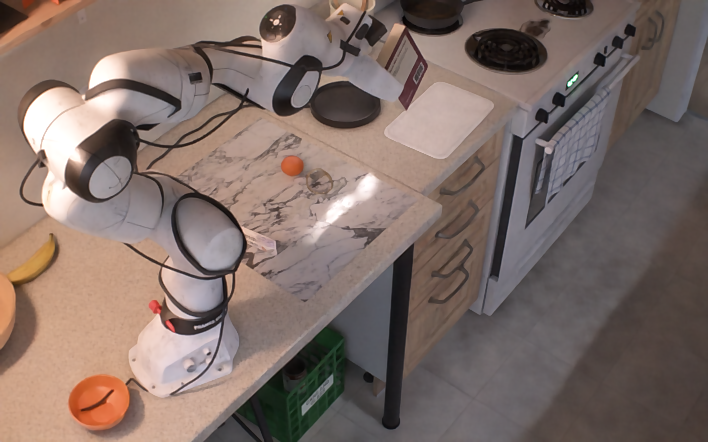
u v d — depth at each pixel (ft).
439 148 7.138
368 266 6.207
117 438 5.130
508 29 8.495
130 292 5.984
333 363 8.503
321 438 8.616
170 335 5.307
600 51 8.647
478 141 7.268
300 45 4.612
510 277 9.560
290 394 7.943
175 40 6.865
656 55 11.407
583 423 8.758
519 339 9.558
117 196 4.213
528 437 8.642
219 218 4.727
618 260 10.438
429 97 7.639
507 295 9.787
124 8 6.254
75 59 6.089
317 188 6.779
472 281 9.097
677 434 8.633
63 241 6.323
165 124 7.228
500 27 8.551
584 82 8.579
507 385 9.111
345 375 9.185
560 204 9.793
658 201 11.217
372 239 6.394
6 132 5.850
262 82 4.697
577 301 9.962
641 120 12.475
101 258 6.209
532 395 9.018
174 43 6.871
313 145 7.152
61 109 3.842
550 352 9.429
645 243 10.653
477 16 8.690
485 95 7.701
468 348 9.464
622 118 11.280
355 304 8.243
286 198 6.692
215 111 7.472
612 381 9.142
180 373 5.403
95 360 5.551
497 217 8.650
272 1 7.634
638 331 9.640
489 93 7.724
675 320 9.755
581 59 8.161
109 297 5.945
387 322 8.068
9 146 5.929
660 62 11.796
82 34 6.034
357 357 8.768
